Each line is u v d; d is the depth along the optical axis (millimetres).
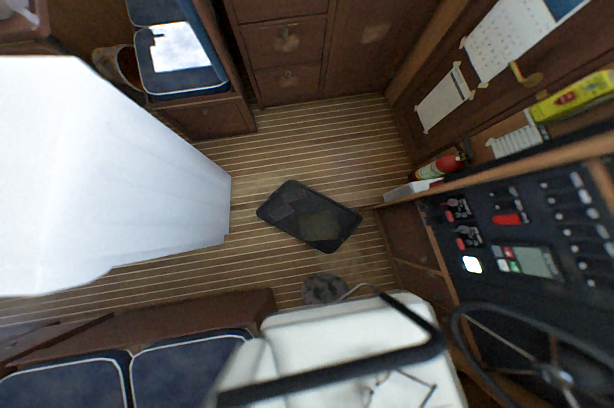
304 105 1335
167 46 898
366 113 1329
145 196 563
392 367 261
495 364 614
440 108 949
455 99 862
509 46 633
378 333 464
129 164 511
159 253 617
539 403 506
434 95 962
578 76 513
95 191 426
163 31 909
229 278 1168
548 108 531
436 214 682
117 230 477
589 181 352
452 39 800
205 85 872
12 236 338
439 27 843
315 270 1179
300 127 1311
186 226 763
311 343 460
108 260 450
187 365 658
